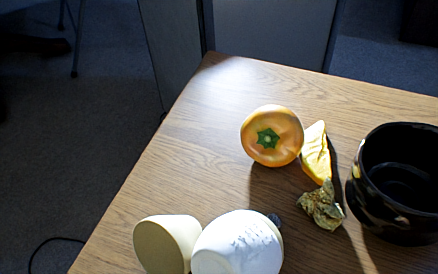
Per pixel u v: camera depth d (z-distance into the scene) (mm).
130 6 2099
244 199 450
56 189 1369
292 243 412
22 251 1226
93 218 1287
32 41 1753
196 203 450
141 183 472
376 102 535
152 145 509
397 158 449
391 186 437
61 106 1634
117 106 1616
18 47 1740
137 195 461
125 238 427
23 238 1255
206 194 457
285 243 413
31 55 1871
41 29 2006
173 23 902
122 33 1944
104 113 1594
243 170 475
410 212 341
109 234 431
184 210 445
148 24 1118
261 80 576
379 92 547
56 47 1814
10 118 1606
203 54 803
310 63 1026
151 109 1594
